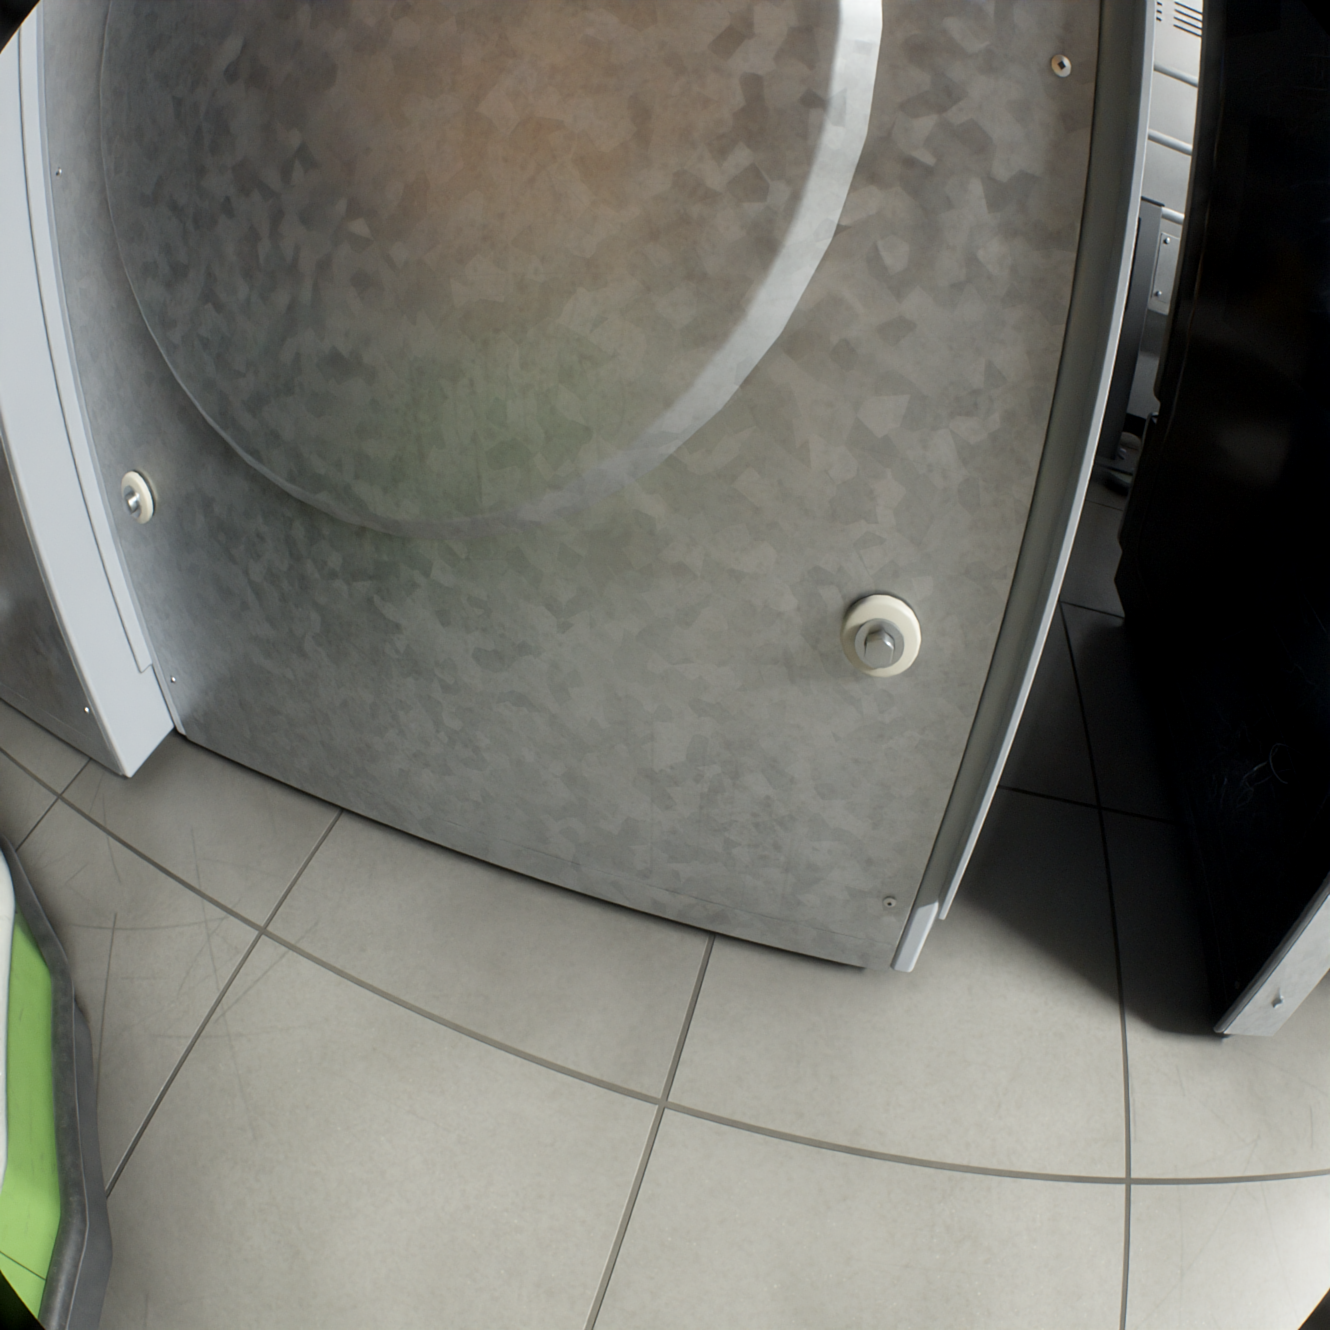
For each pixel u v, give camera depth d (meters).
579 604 0.399
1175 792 0.583
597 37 0.238
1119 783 0.644
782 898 0.473
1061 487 0.290
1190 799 0.549
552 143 0.266
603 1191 0.392
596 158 0.266
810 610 0.360
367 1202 0.369
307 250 0.319
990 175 0.235
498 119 0.265
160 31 0.260
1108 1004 0.473
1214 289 0.563
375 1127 0.408
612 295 0.296
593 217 0.280
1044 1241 0.349
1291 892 0.357
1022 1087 0.433
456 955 0.512
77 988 0.435
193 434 0.420
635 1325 0.329
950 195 0.244
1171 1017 0.456
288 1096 0.413
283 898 0.533
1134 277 1.053
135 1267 0.293
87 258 0.367
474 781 0.503
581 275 0.295
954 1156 0.402
